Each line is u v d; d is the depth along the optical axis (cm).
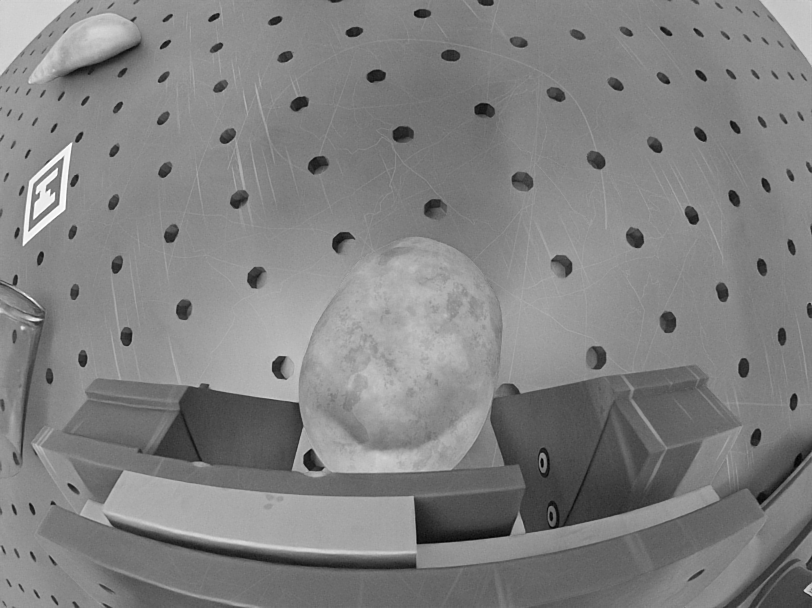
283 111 22.1
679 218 19.1
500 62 21.5
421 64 21.9
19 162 25.3
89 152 23.7
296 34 23.3
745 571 12.6
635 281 18.8
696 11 21.8
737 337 17.6
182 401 6.1
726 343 17.7
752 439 17.2
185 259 21.0
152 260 21.3
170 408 6.1
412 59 22.0
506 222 19.8
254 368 19.7
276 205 21.0
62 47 21.6
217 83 23.2
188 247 21.1
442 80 21.5
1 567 18.5
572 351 18.5
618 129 20.2
